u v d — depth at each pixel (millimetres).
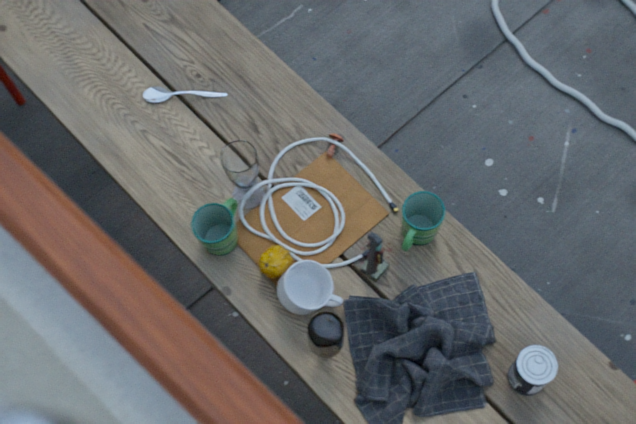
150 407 820
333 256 1931
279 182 2010
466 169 2737
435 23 2960
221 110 2088
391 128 2797
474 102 2834
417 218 1967
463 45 2924
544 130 2791
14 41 2171
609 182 2716
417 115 2825
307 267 1876
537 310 1883
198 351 794
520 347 1850
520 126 2798
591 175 2726
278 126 2069
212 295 2574
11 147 878
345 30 2951
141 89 2112
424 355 1822
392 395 1798
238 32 2178
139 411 819
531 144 2771
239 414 772
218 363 790
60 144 2780
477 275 1916
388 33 2945
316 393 1814
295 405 2442
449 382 1813
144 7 2210
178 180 2013
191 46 2162
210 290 2588
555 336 1859
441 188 2710
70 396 823
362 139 2054
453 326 1850
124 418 816
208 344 798
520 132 2789
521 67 2887
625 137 2779
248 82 2119
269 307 1889
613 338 2515
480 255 1934
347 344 1854
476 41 2930
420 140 2779
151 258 2622
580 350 1847
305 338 1860
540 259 2614
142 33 2178
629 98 2837
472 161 2748
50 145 2779
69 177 2733
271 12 2982
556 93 2846
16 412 210
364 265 1900
